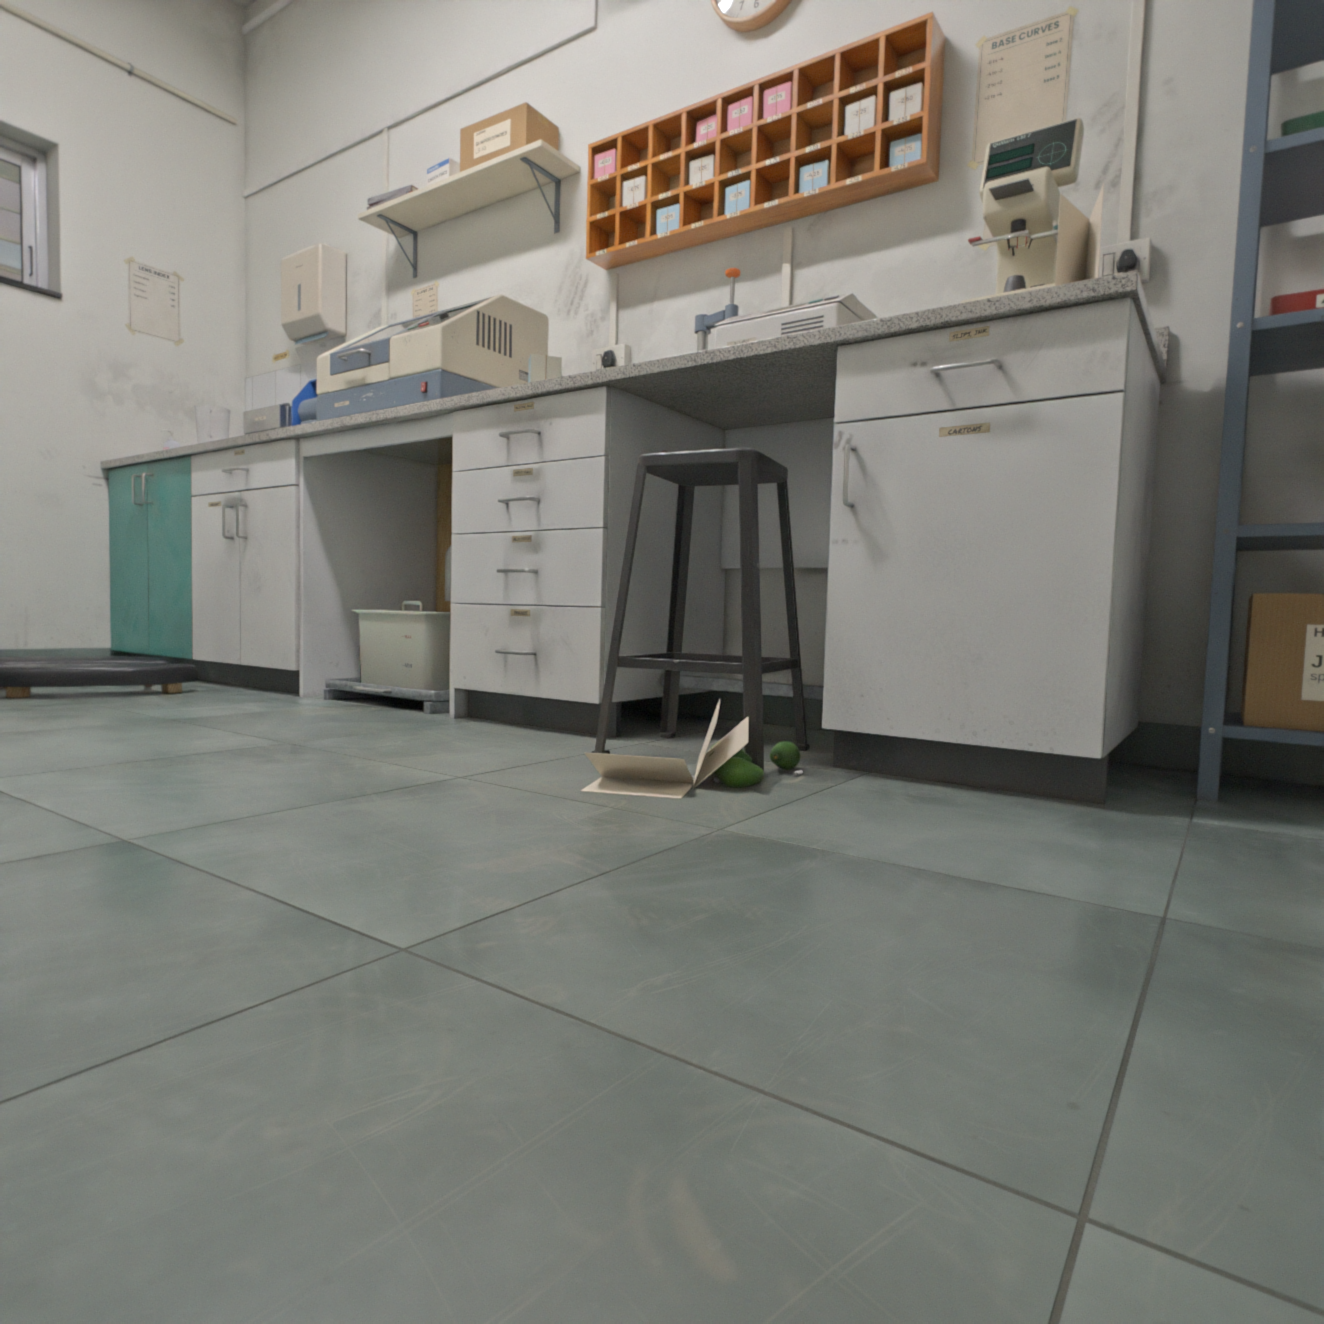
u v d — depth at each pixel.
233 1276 0.385
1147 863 1.104
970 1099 0.545
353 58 3.407
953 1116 0.526
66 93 3.304
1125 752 1.895
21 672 2.488
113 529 3.475
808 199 2.205
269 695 2.792
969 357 1.495
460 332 2.378
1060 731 1.431
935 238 2.106
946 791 1.534
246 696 2.743
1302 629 1.457
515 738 2.015
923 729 1.566
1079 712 1.413
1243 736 1.487
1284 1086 0.571
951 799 1.466
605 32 2.673
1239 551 1.769
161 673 2.691
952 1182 0.464
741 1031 0.625
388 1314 0.367
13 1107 0.507
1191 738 1.822
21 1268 0.386
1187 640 1.828
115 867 0.964
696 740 2.069
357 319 3.453
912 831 1.235
